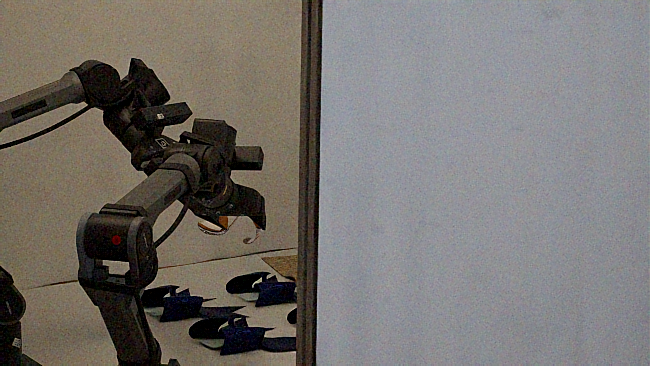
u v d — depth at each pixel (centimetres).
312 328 166.4
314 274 165.2
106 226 193.8
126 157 325.5
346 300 168.1
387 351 172.1
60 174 318.5
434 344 175.6
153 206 201.7
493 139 175.6
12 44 306.0
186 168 213.1
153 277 195.9
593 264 189.6
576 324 188.9
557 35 179.0
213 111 337.0
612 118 186.5
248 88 341.0
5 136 308.8
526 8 174.7
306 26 161.2
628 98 187.5
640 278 194.9
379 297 169.7
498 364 182.3
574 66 180.9
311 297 165.7
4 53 305.5
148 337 199.0
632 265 194.0
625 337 195.8
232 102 338.7
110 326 199.8
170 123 256.5
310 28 161.4
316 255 164.9
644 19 187.2
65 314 300.2
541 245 183.8
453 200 173.7
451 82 170.2
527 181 179.9
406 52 166.2
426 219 171.4
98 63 253.7
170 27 326.7
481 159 175.2
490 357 181.5
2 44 304.9
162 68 327.6
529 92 177.4
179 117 256.5
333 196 163.7
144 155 251.2
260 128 345.3
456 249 175.5
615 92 186.0
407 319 173.0
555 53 179.4
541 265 184.5
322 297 165.1
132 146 255.4
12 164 310.6
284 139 349.2
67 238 322.1
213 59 334.5
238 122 340.6
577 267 186.9
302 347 168.4
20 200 313.0
